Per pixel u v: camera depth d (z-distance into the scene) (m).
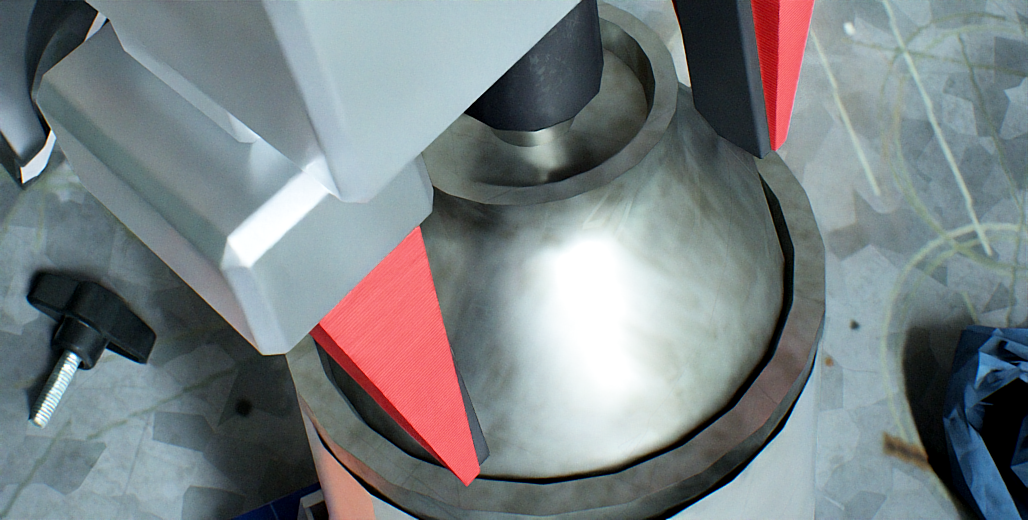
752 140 0.167
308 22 0.085
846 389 0.484
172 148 0.112
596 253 0.156
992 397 0.488
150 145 0.113
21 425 0.442
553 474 0.158
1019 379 0.449
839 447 0.476
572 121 0.164
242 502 0.442
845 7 0.545
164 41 0.105
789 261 0.176
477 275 0.157
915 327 0.497
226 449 0.448
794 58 0.161
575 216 0.153
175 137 0.113
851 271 0.502
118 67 0.120
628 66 0.170
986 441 0.481
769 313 0.168
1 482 0.435
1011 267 0.511
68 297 0.443
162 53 0.107
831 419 0.479
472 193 0.154
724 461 0.157
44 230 0.468
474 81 0.097
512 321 0.155
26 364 0.450
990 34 0.550
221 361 0.459
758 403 0.161
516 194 0.153
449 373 0.137
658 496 0.155
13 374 0.448
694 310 0.158
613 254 0.156
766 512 0.170
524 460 0.158
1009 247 0.514
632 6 0.532
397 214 0.113
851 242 0.506
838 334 0.492
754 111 0.164
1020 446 0.459
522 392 0.155
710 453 0.157
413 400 0.134
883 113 0.529
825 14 0.543
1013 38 0.550
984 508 0.453
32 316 0.456
